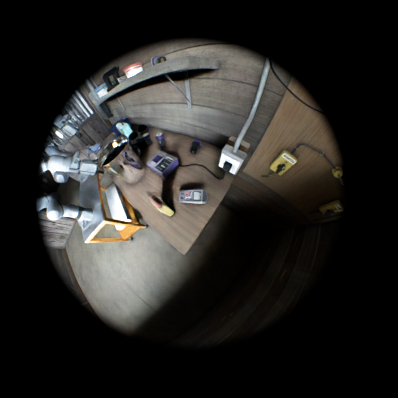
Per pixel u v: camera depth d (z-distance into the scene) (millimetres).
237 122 343
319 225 316
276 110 192
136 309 740
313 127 124
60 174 217
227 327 357
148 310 748
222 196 427
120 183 518
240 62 119
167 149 582
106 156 366
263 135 310
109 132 1369
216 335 329
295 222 526
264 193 595
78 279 827
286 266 422
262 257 765
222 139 484
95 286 834
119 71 256
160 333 550
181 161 527
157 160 507
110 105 712
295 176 309
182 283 935
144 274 995
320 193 231
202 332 442
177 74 248
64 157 215
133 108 617
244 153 323
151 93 405
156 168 447
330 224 228
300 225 496
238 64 129
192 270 1000
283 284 337
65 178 256
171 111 490
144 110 588
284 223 653
